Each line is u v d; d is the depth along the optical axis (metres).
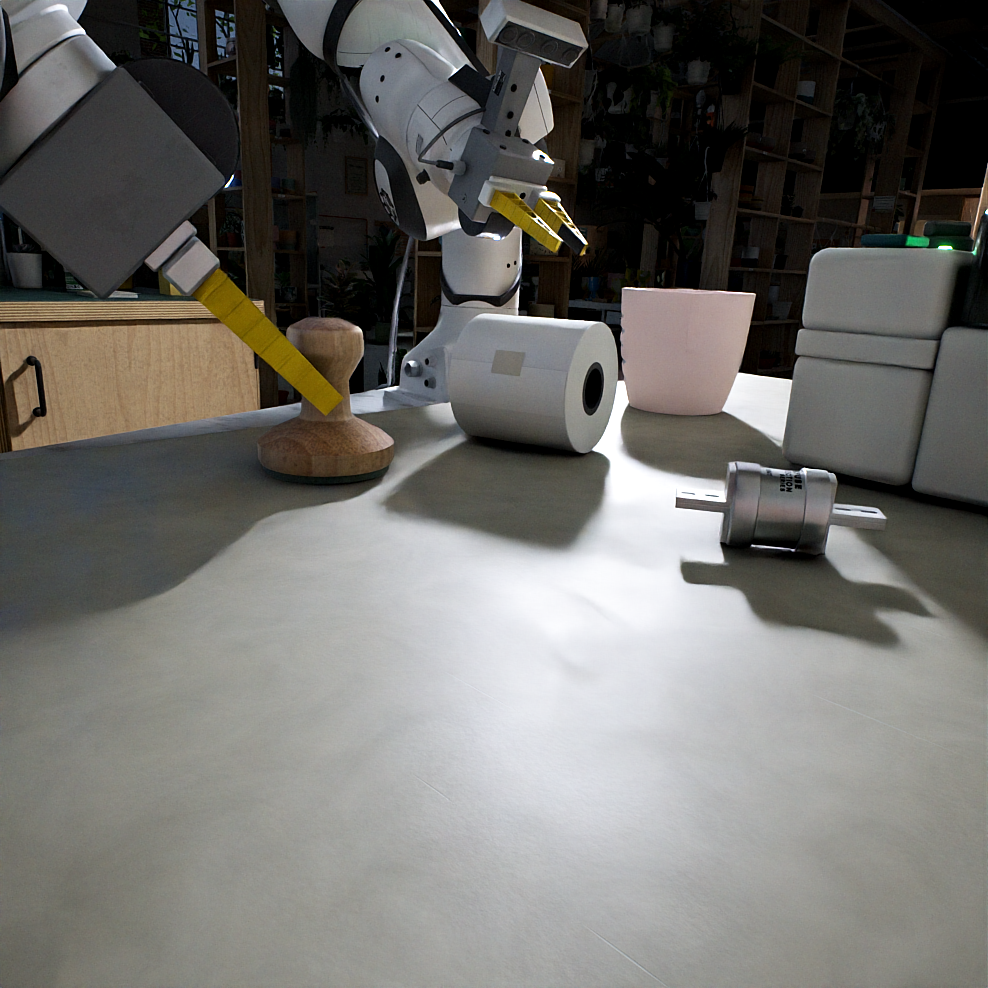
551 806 0.135
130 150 0.259
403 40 0.741
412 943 0.107
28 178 0.251
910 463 0.333
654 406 0.520
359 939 0.107
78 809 0.130
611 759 0.149
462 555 0.251
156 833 0.126
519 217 0.617
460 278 1.045
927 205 13.428
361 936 0.108
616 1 3.636
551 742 0.154
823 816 0.136
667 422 0.490
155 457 0.358
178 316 1.595
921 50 6.180
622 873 0.121
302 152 5.061
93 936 0.106
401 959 0.105
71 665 0.175
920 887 0.121
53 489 0.304
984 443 0.308
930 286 0.314
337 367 0.325
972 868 0.125
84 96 0.253
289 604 0.211
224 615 0.203
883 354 0.331
